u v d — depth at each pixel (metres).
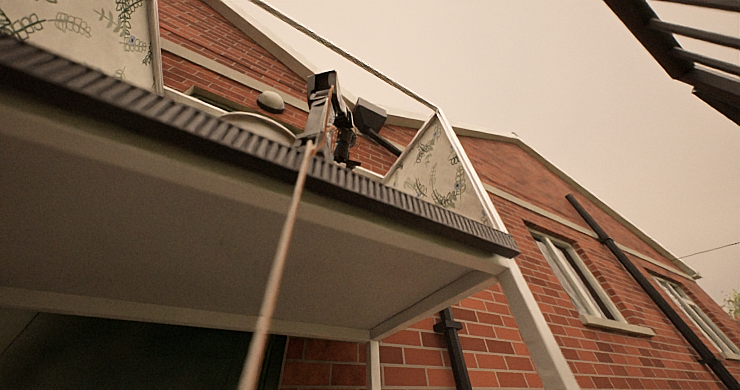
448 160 0.886
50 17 0.510
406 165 1.178
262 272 0.548
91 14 0.592
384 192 0.377
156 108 0.260
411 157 1.157
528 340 0.430
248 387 0.136
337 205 0.363
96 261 0.487
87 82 0.239
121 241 0.440
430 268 0.566
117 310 0.612
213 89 1.585
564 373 0.381
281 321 0.782
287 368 0.824
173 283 0.571
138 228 0.415
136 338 0.762
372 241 0.473
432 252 0.442
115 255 0.473
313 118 0.548
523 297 0.461
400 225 0.409
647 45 0.552
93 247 0.451
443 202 0.835
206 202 0.375
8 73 0.214
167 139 0.268
